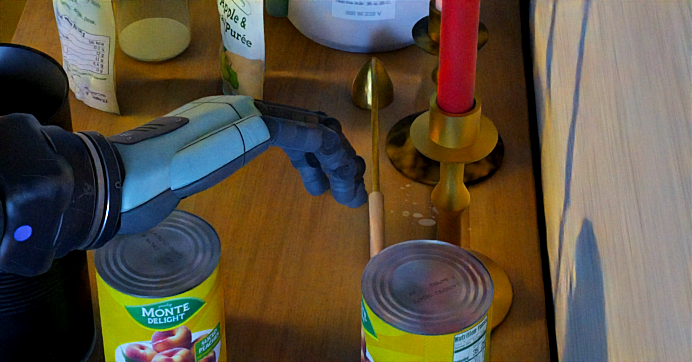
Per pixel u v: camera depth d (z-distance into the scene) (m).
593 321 0.838
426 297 0.909
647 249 0.664
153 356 0.945
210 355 0.965
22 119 0.787
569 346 0.950
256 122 0.819
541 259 1.084
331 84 1.248
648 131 0.668
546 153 1.124
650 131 0.663
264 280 1.070
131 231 0.798
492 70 1.258
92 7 1.180
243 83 1.195
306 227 1.112
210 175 0.803
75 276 0.973
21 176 0.752
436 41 1.109
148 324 0.930
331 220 1.117
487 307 0.903
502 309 1.035
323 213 1.124
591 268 0.851
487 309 0.900
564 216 0.993
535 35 1.246
